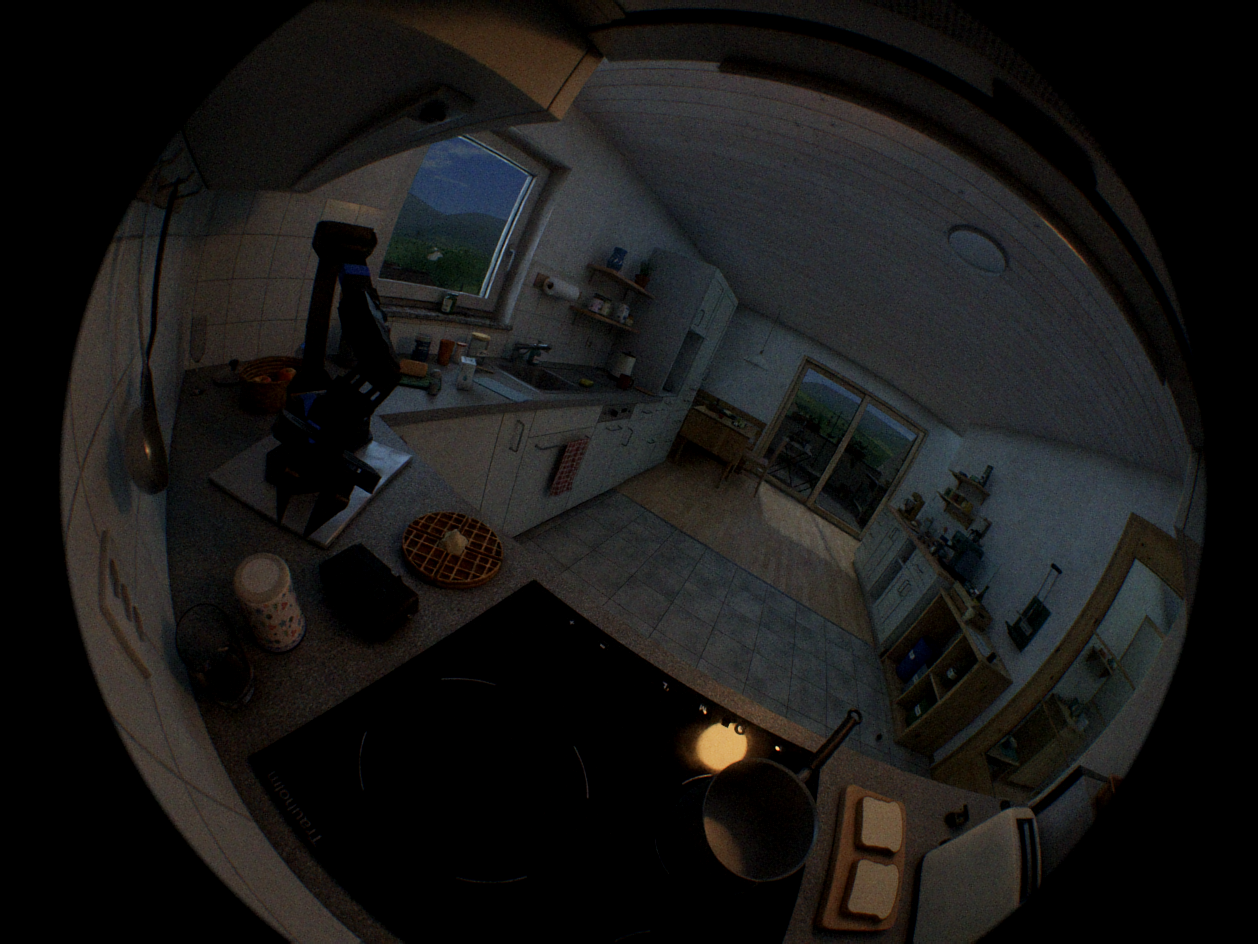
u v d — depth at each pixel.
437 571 0.479
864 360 4.096
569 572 1.978
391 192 0.817
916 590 2.217
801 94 0.596
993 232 0.598
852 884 0.173
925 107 0.066
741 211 1.865
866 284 1.915
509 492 1.636
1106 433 0.674
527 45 0.096
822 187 1.136
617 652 0.502
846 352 4.319
